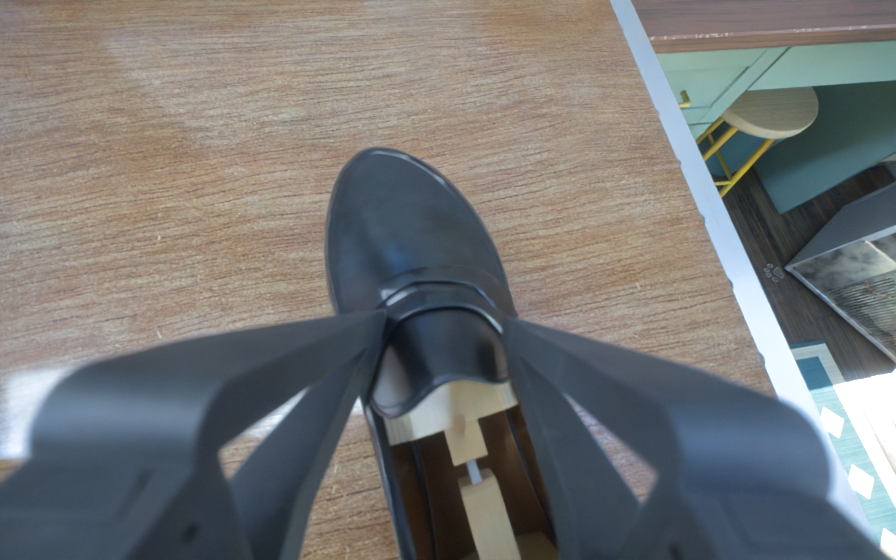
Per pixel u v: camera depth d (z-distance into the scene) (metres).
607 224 0.233
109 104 0.247
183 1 0.288
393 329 0.114
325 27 0.285
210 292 0.203
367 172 0.176
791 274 1.225
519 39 0.292
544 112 0.265
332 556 0.162
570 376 0.067
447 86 0.269
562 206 0.236
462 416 0.126
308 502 0.069
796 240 1.276
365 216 0.164
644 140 0.260
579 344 0.075
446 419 0.123
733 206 1.315
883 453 1.029
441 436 0.163
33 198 0.218
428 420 0.123
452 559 0.140
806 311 1.178
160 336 0.193
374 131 0.250
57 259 0.205
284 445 0.073
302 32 0.282
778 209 1.312
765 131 0.871
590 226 0.231
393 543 0.165
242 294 0.203
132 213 0.218
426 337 0.102
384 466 0.108
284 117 0.251
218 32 0.277
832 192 1.363
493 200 0.235
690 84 0.617
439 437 0.163
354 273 0.150
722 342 0.208
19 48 0.261
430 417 0.123
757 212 1.311
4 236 0.208
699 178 0.251
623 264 0.223
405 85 0.267
